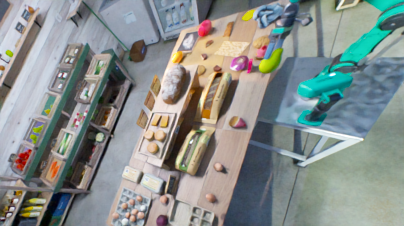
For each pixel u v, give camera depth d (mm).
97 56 2130
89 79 2055
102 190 2284
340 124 692
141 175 1016
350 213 976
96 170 2497
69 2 2078
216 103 829
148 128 914
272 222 1164
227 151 800
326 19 1354
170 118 846
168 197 905
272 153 1287
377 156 983
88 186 2491
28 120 2051
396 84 637
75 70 2011
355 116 674
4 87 1771
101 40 2611
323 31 1340
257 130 1397
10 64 1641
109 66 2037
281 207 1160
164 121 841
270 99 876
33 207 2072
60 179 1887
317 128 731
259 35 887
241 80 869
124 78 2790
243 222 1259
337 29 1294
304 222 1073
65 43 2170
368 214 938
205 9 2038
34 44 1891
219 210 742
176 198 877
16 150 2029
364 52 536
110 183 2234
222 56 981
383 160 966
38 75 2009
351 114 683
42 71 2039
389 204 908
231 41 978
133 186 1071
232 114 841
